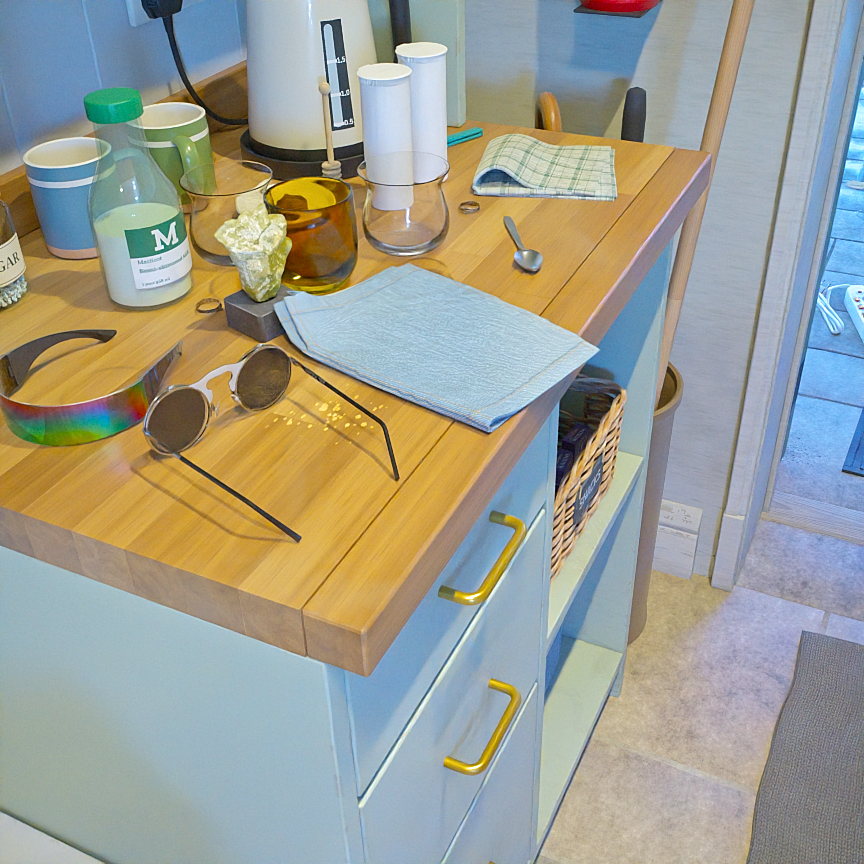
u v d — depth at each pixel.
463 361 0.810
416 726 0.800
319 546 0.645
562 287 0.919
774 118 1.422
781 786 1.520
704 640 1.777
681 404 1.732
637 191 1.087
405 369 0.802
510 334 0.842
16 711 0.851
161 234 0.868
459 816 0.974
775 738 1.589
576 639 1.647
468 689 0.904
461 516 0.688
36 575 0.716
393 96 0.989
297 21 1.062
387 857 0.811
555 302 0.894
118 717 0.775
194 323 0.883
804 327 1.800
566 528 1.196
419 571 0.641
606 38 1.466
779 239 1.488
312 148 1.125
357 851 0.745
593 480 1.234
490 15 1.523
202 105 1.219
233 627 0.641
